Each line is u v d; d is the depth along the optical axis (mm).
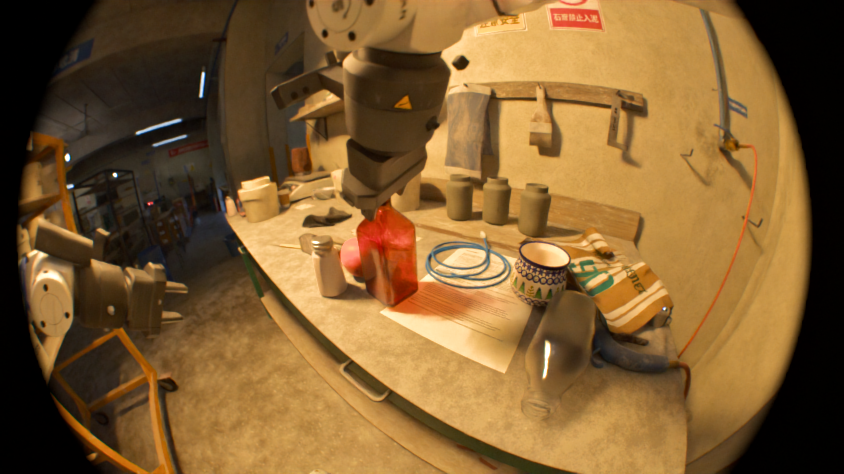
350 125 173
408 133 168
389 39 97
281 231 700
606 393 158
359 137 176
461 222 663
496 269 445
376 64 123
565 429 138
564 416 153
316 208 944
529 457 123
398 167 227
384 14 70
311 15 81
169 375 562
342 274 386
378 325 318
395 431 570
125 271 130
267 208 826
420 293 388
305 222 730
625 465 66
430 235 620
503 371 229
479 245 532
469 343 278
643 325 228
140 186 2502
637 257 420
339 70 193
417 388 219
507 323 304
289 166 2319
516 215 754
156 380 469
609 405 142
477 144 709
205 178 5376
